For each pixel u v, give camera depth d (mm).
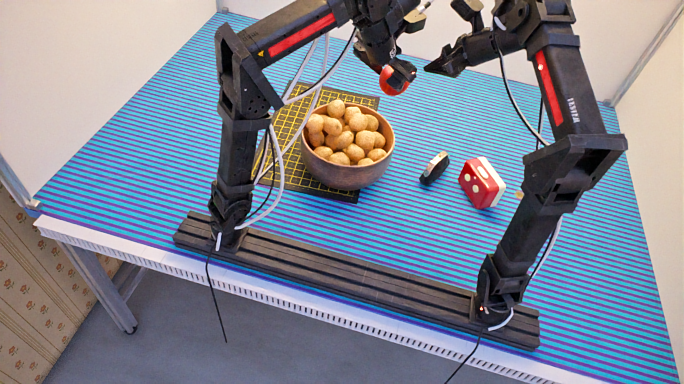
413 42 1535
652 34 1317
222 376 1499
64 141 1064
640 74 1386
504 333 874
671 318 961
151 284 1688
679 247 997
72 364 1473
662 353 926
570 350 908
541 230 702
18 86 901
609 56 1397
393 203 1116
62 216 988
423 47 1539
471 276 999
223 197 828
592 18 1328
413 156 1237
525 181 667
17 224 1168
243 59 613
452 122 1354
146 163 1115
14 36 863
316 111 1138
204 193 1073
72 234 964
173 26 1382
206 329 1598
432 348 906
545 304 973
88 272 1211
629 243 1113
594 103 598
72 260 1177
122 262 1729
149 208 1027
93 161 1101
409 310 898
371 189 1139
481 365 902
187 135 1196
